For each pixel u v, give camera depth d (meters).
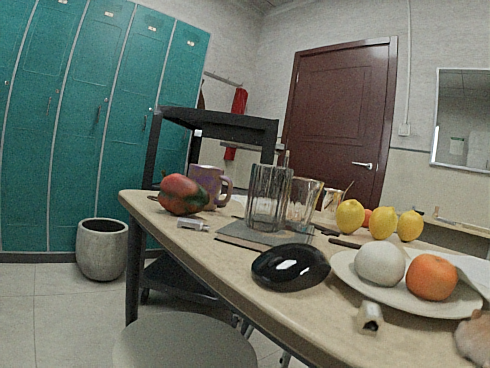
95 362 0.757
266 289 0.229
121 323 1.043
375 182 1.689
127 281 0.592
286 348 0.225
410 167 1.509
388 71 1.629
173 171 1.843
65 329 0.873
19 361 0.602
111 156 1.530
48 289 1.105
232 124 1.062
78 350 0.785
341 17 1.930
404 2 1.472
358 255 0.278
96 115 1.416
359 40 1.792
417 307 0.203
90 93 1.361
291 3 2.394
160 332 0.500
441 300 0.217
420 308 0.200
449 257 0.413
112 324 1.016
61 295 1.098
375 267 0.250
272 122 1.036
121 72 1.454
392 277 0.242
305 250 0.254
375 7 1.671
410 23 1.453
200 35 1.746
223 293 0.239
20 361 0.604
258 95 2.713
